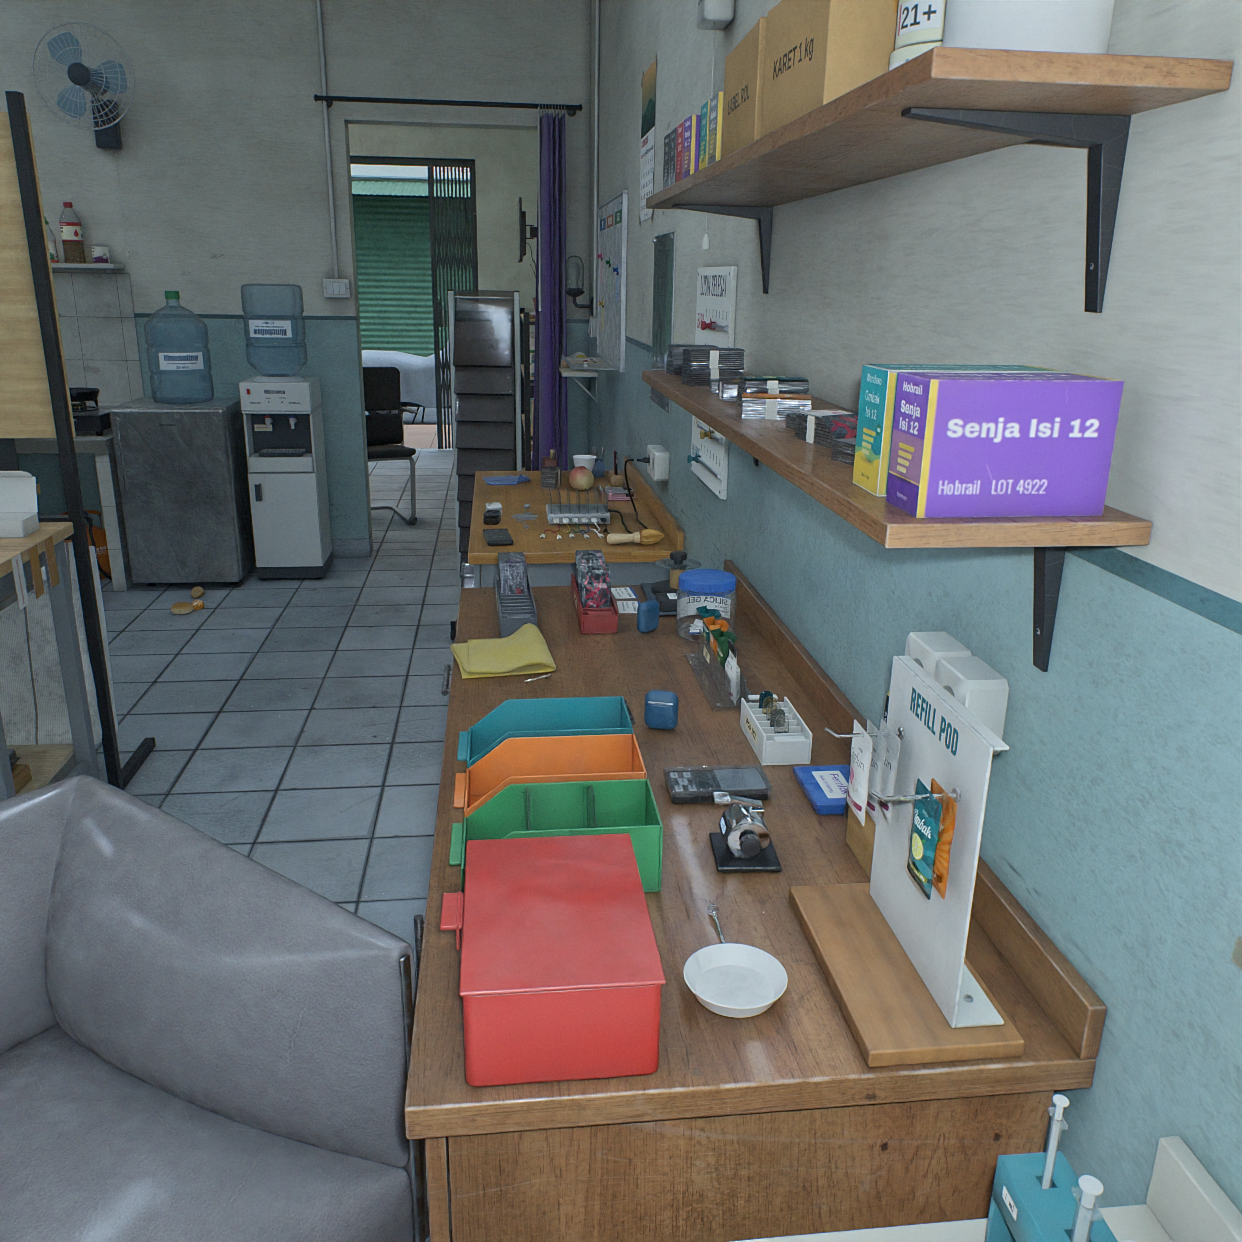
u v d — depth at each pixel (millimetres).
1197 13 704
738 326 2049
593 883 916
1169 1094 757
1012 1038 844
